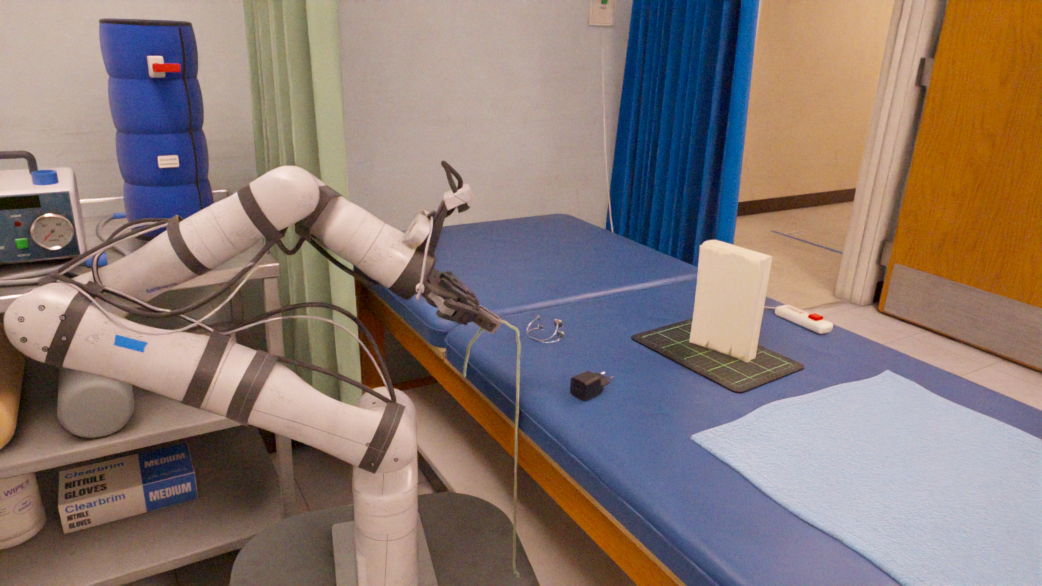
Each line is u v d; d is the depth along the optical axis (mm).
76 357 827
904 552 744
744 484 850
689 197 1971
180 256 861
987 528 786
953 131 2746
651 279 1560
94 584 1255
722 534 769
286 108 1354
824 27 4567
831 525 778
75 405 1162
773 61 4430
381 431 921
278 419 896
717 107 1860
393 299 1472
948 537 769
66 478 1423
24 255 1155
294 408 896
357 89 1755
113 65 1226
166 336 860
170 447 1539
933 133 2812
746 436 946
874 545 750
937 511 812
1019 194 2579
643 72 2063
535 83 2004
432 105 1868
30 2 1380
